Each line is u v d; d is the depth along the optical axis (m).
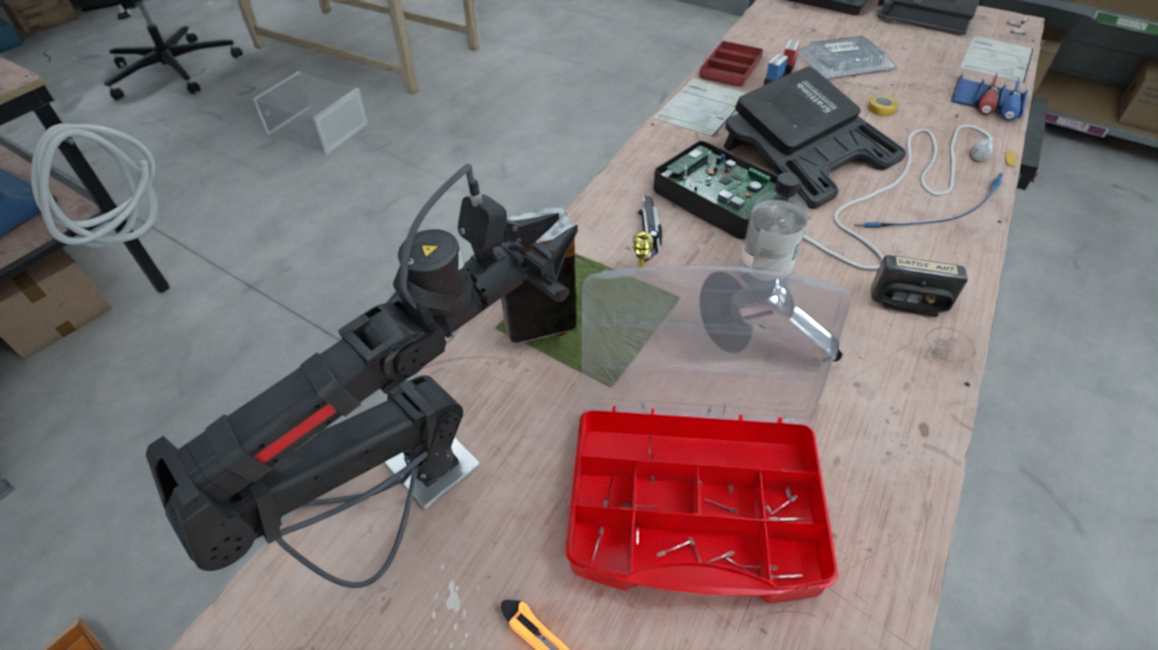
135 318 2.211
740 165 1.268
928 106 1.474
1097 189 2.590
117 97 3.203
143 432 1.901
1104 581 1.557
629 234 1.193
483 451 0.895
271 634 0.739
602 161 2.771
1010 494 1.717
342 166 2.787
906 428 0.906
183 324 2.188
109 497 1.761
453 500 0.847
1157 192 2.572
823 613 0.743
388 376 0.672
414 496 0.842
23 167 2.204
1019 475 1.754
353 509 0.841
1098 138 2.835
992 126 1.415
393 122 3.015
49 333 2.117
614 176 1.313
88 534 1.690
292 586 0.775
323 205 2.608
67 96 3.268
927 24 1.728
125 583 1.602
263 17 3.845
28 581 1.607
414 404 0.780
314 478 0.686
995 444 1.820
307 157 2.839
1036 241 2.386
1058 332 2.090
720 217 1.177
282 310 2.223
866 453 0.881
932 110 1.462
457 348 1.019
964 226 1.192
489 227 0.666
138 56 3.547
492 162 2.782
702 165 1.265
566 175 2.709
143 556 1.649
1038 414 1.883
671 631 0.734
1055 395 1.926
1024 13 2.947
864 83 1.547
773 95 1.319
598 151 2.822
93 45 3.660
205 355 2.095
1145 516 1.665
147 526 1.703
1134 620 1.495
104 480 1.796
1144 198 2.548
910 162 1.328
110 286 2.320
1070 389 1.939
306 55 3.495
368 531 0.820
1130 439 1.819
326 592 0.770
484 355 1.009
